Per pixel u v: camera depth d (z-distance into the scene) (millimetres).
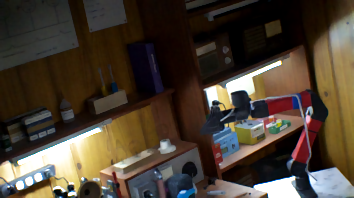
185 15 2573
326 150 3263
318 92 3172
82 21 2675
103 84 2633
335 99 3096
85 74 2704
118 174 2539
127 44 2794
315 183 2575
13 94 2497
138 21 2860
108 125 2803
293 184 2592
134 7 2839
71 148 2689
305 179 2496
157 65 2721
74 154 2705
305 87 3158
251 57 2952
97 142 2770
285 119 3269
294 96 2410
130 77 2858
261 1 2893
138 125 2906
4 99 2474
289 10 3068
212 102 3131
